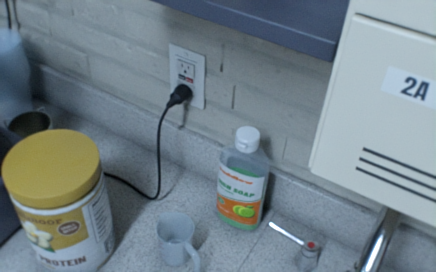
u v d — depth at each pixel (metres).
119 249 0.820
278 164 0.841
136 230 0.850
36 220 0.662
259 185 0.765
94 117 1.028
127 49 0.869
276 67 0.713
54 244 0.700
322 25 0.398
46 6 0.925
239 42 0.719
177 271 0.794
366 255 0.489
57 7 0.902
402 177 0.389
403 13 0.309
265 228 0.864
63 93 1.037
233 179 0.774
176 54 0.796
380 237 0.488
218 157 0.882
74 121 1.052
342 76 0.362
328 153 0.417
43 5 0.928
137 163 0.968
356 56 0.346
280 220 0.876
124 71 0.916
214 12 0.425
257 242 0.840
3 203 0.771
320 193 0.797
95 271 0.788
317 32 0.390
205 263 0.806
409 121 0.355
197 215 0.878
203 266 0.802
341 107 0.380
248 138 0.719
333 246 0.840
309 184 0.811
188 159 0.937
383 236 0.487
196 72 0.797
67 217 0.664
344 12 0.416
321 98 0.703
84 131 1.030
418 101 0.341
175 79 0.835
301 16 0.408
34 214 0.652
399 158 0.380
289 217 0.877
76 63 0.976
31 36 1.005
